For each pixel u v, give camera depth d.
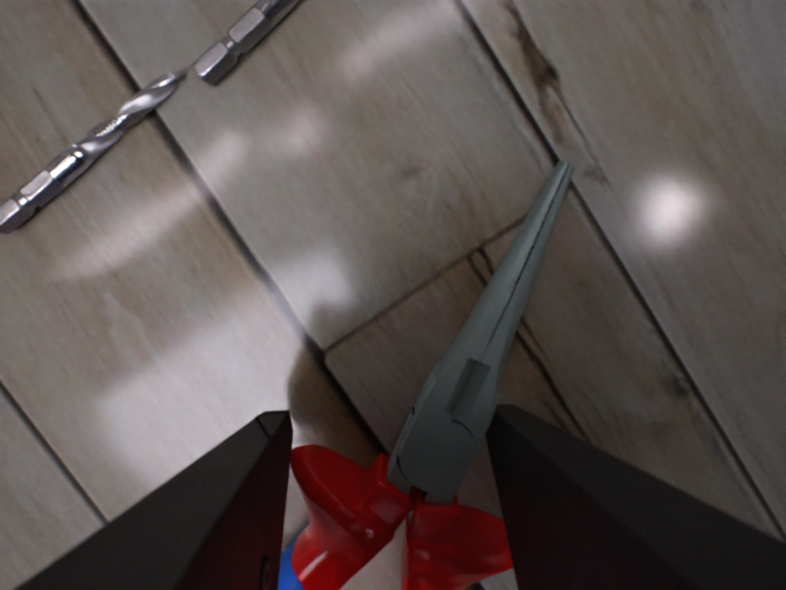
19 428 0.147
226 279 0.140
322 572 0.126
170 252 0.139
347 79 0.132
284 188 0.136
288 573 0.129
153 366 0.143
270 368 0.143
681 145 0.132
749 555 0.055
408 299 0.139
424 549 0.122
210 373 0.143
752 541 0.059
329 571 0.126
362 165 0.135
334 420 0.144
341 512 0.120
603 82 0.130
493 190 0.135
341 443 0.145
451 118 0.133
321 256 0.138
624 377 0.140
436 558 0.121
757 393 0.140
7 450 0.148
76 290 0.141
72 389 0.145
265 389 0.143
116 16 0.131
